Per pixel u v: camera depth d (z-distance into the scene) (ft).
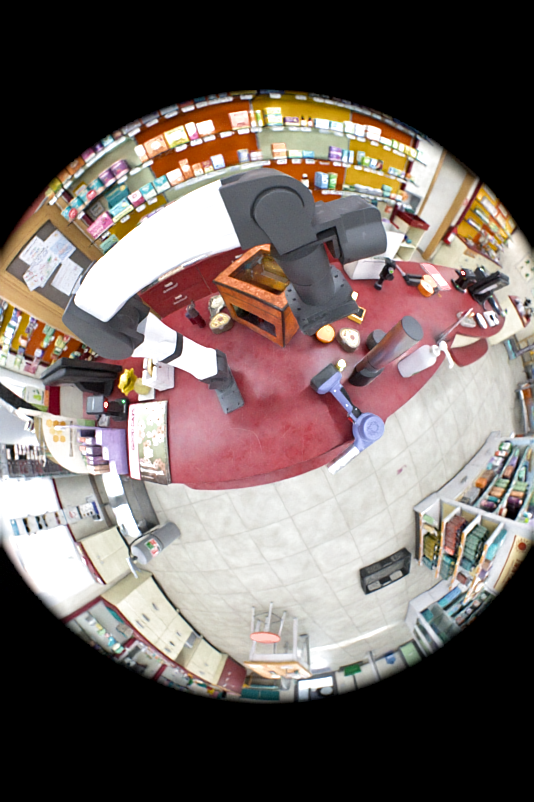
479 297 1.431
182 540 4.400
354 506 4.100
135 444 1.696
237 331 1.856
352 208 0.254
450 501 2.679
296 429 1.587
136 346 0.647
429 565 2.172
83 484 4.486
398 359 1.581
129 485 4.246
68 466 1.238
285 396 1.657
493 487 1.647
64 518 2.015
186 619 3.267
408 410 4.407
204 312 1.978
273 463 1.551
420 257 5.564
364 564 3.517
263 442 1.599
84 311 0.324
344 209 0.266
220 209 0.224
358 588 3.233
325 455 2.324
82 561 1.921
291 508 4.336
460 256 3.185
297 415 1.610
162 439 1.663
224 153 1.234
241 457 1.595
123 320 0.528
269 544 4.149
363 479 4.235
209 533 4.396
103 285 0.303
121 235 2.331
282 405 1.644
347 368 1.636
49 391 3.699
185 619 3.231
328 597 3.312
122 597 1.904
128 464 1.723
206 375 1.216
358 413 1.342
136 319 0.613
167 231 0.251
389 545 3.542
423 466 3.960
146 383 1.537
